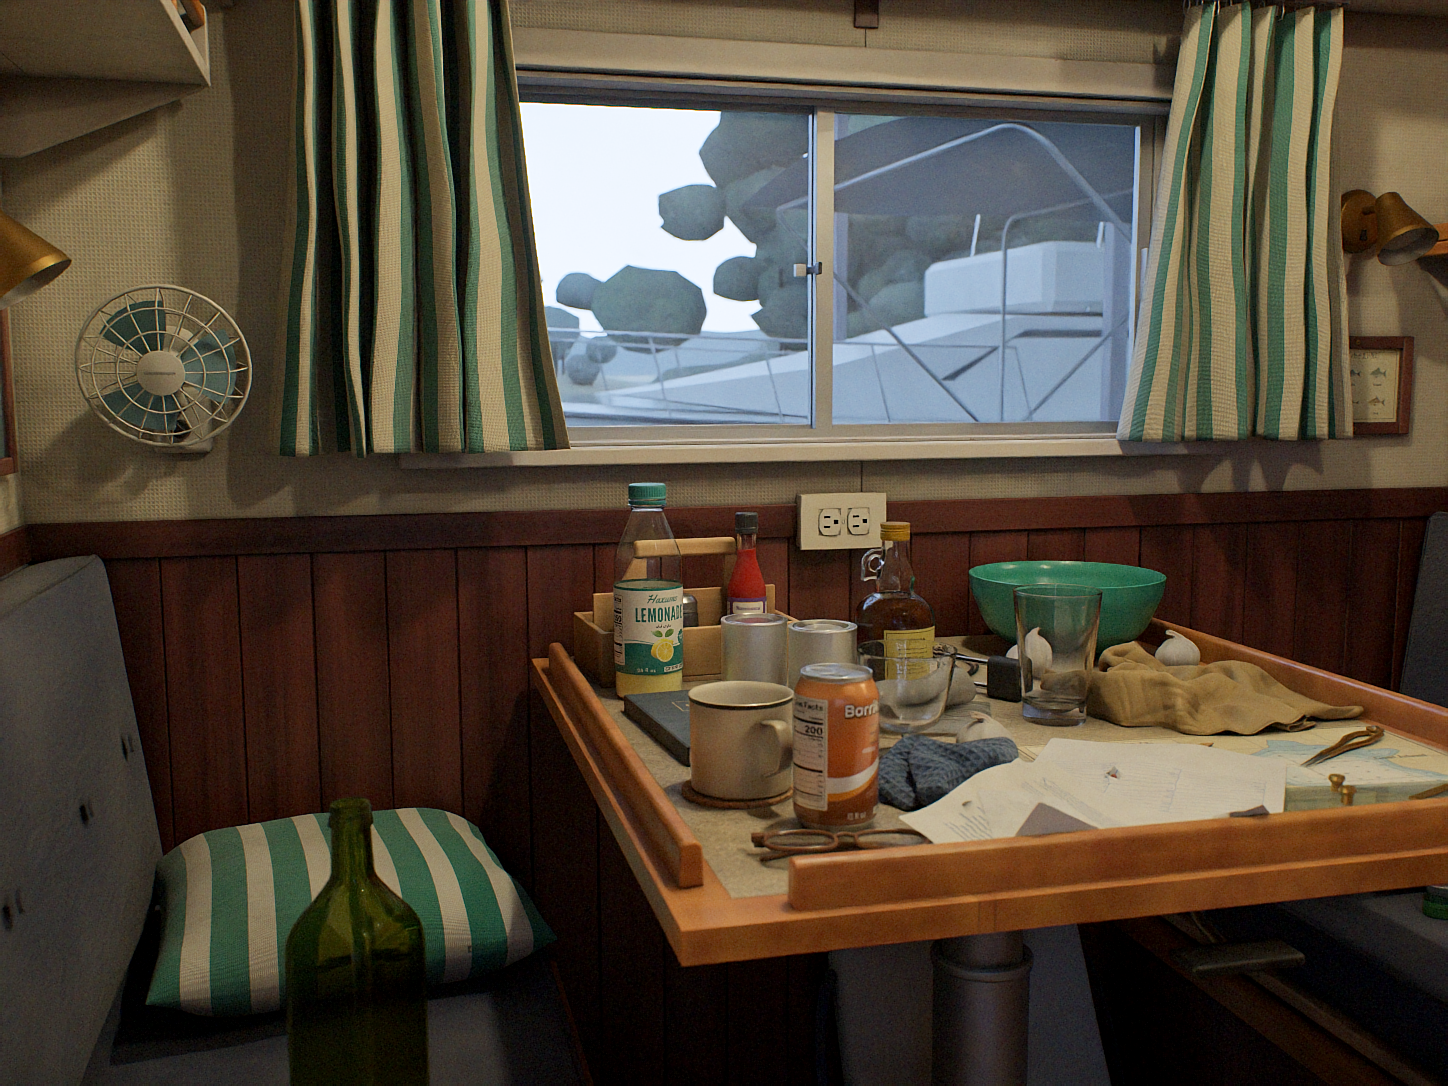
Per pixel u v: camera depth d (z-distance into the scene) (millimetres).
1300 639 2014
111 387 1582
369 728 1700
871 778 1050
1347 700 1431
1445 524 1978
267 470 1635
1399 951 1475
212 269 1594
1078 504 1894
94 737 1340
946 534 1858
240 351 1612
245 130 1585
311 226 1502
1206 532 1955
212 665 1646
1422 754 1269
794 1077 1898
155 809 1649
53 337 1561
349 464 1657
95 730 1349
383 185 1510
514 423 1601
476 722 1732
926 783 1099
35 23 1247
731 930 880
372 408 1541
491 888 1397
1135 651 1517
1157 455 1921
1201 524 1951
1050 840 947
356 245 1519
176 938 1303
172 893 1419
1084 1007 1879
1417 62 1948
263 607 1652
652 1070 1845
